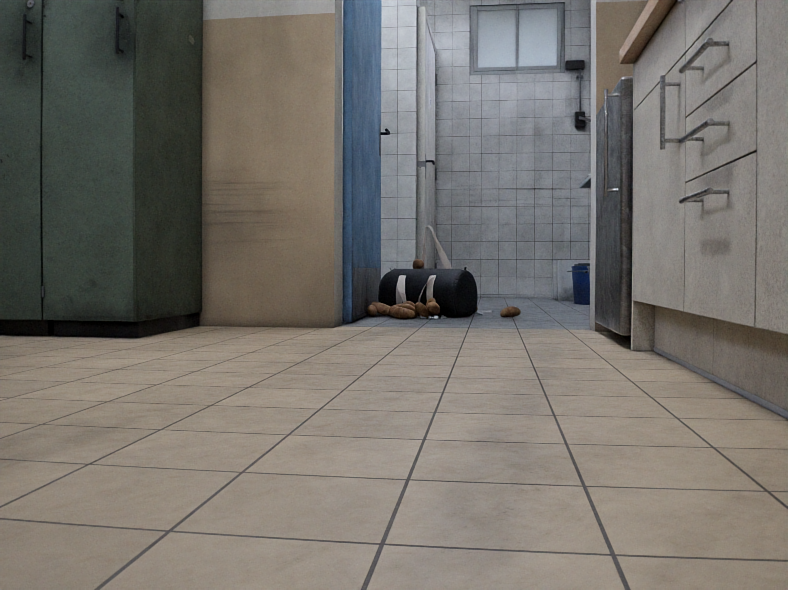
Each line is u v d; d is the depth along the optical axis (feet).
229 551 2.026
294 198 9.833
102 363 6.037
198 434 3.471
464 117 20.217
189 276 9.598
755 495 2.519
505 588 1.794
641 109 6.711
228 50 9.904
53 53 8.146
